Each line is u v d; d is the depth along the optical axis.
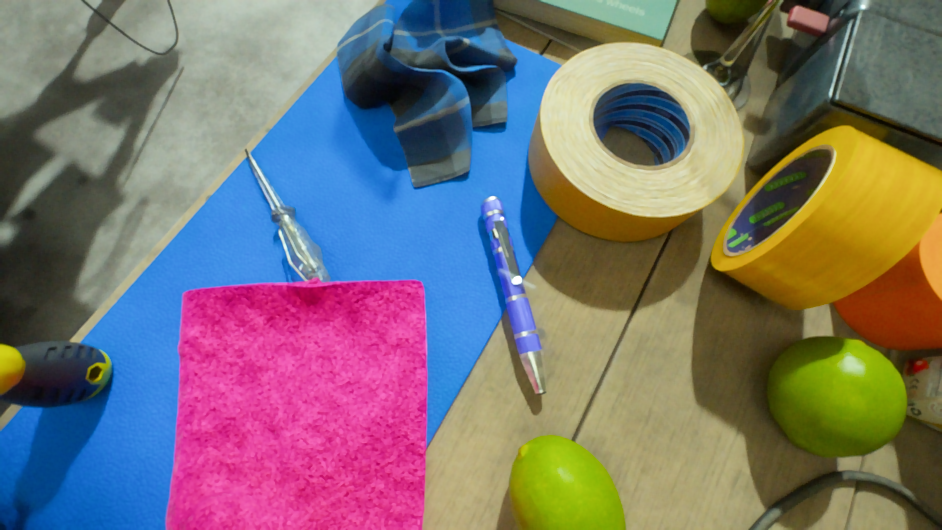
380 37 0.299
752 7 0.314
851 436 0.197
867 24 0.246
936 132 0.221
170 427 0.242
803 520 0.231
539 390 0.240
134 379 0.251
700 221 0.291
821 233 0.192
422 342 0.255
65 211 1.230
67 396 0.226
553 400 0.251
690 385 0.254
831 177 0.194
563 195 0.262
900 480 0.238
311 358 0.247
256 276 0.273
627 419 0.247
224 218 0.287
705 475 0.238
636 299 0.273
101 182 1.263
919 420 0.242
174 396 0.248
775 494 0.235
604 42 0.335
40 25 1.469
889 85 0.231
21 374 0.202
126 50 1.433
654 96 0.275
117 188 1.256
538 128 0.263
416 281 0.264
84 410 0.245
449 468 0.238
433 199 0.293
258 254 0.278
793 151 0.255
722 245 0.269
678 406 0.250
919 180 0.184
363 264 0.276
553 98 0.262
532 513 0.185
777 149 0.275
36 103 1.358
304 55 1.431
